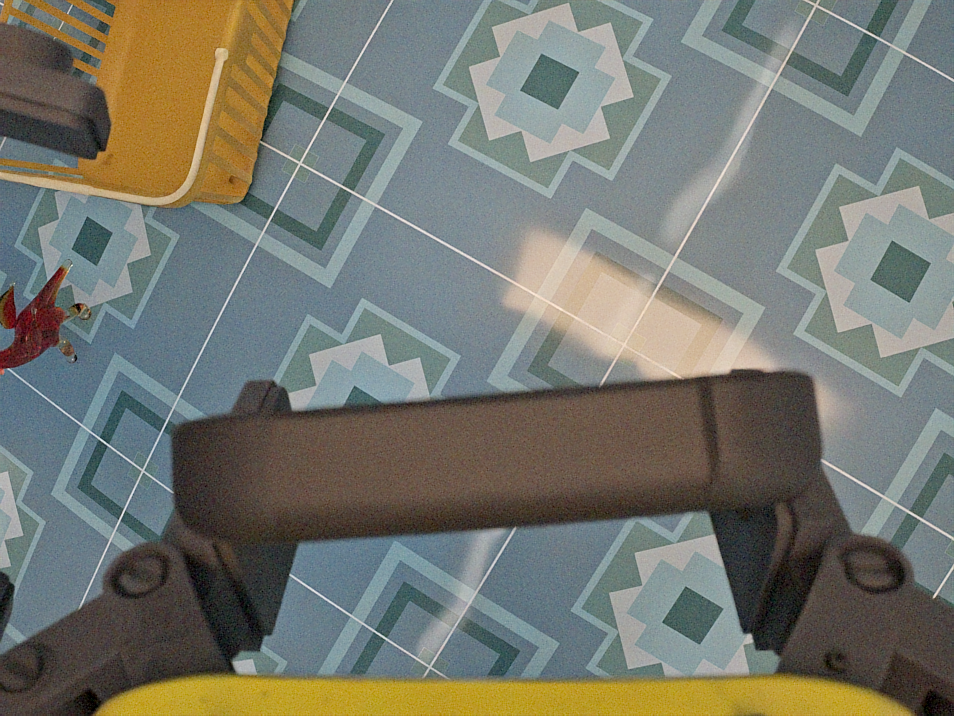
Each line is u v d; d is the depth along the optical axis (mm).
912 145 317
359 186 365
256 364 376
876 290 321
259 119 370
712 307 335
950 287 315
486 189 354
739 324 333
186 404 384
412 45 360
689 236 337
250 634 117
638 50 340
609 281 344
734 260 333
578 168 346
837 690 72
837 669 80
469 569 357
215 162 316
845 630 85
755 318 332
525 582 352
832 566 93
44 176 317
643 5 339
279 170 373
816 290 326
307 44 370
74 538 398
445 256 358
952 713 85
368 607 366
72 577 399
